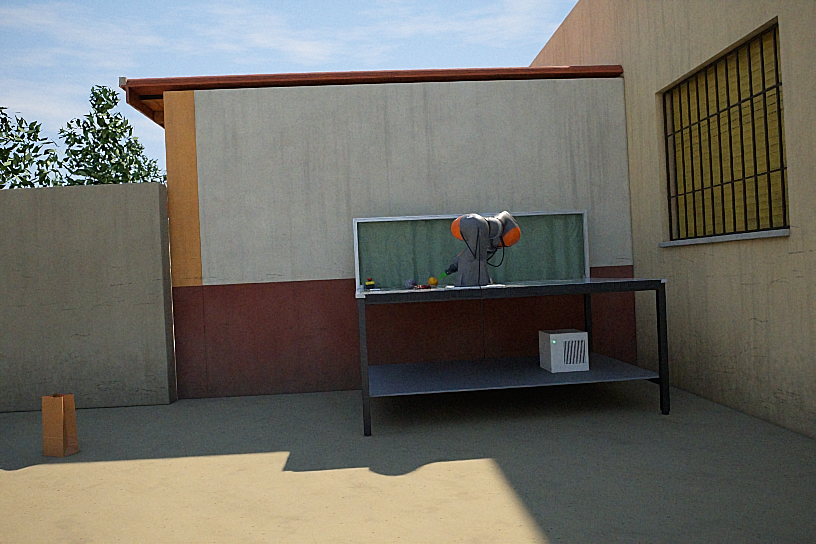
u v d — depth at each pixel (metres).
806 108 3.035
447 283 4.964
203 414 4.401
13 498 2.763
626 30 5.103
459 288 3.659
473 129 5.138
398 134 5.103
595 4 5.748
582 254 5.062
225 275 5.026
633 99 5.046
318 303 5.070
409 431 3.681
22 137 10.658
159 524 2.411
